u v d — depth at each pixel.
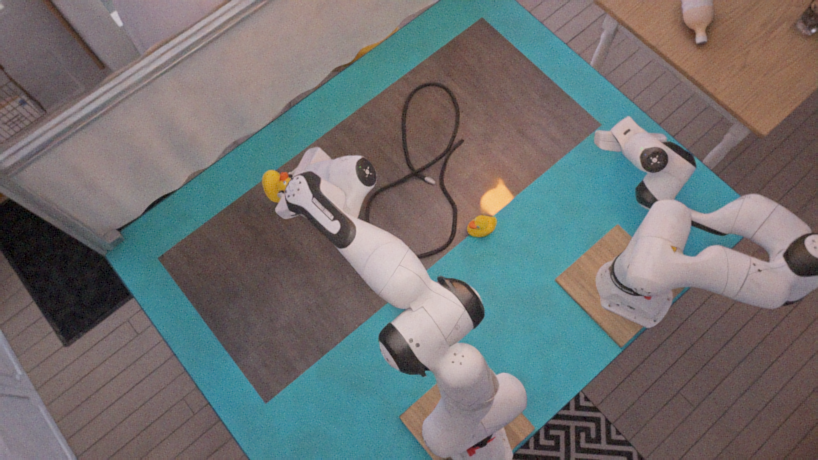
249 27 1.706
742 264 1.428
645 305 1.729
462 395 1.172
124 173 1.799
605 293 1.781
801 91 2.160
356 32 2.067
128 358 2.689
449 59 2.137
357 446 1.719
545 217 1.929
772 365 2.587
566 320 1.818
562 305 1.833
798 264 1.404
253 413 1.758
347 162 1.392
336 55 2.088
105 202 1.824
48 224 2.911
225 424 1.751
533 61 2.123
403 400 1.756
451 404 1.220
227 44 1.683
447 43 2.159
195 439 2.565
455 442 1.330
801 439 2.486
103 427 2.594
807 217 2.802
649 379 2.585
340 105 2.090
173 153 1.884
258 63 1.837
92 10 2.609
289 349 1.815
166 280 1.901
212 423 2.585
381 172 2.000
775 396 2.545
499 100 2.075
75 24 2.284
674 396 2.559
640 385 2.578
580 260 1.861
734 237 1.886
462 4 2.214
